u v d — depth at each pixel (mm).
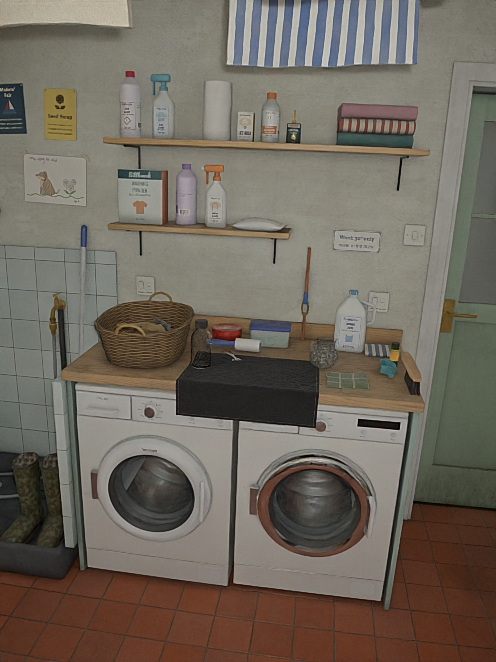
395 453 1950
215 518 2106
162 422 2009
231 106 2135
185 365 2085
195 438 2015
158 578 2244
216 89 2075
